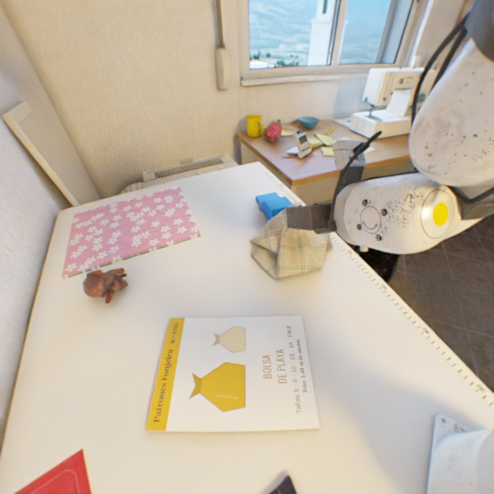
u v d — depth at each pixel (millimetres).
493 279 1391
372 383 307
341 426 273
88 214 586
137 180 1158
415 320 370
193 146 1164
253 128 1080
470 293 1322
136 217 570
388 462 245
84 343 352
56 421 277
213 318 378
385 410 283
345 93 1296
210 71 967
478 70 108
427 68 156
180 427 272
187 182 697
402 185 188
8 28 609
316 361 331
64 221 580
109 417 282
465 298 1299
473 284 1368
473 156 125
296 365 324
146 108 963
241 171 737
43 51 712
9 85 543
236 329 364
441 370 313
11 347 336
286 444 263
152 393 304
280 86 1130
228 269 457
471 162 128
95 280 395
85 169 1000
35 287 441
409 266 1485
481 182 140
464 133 122
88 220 568
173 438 268
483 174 132
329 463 248
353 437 264
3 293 355
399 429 267
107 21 731
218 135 1179
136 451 258
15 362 334
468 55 113
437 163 142
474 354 1070
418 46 1264
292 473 243
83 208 619
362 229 231
